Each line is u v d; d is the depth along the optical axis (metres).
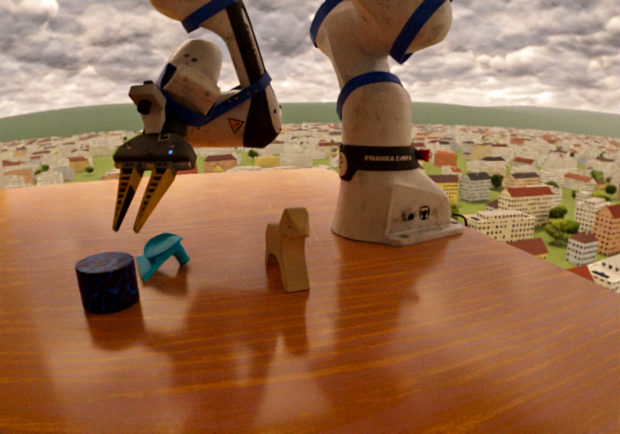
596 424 0.193
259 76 0.561
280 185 1.042
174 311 0.366
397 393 0.249
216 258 0.510
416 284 0.425
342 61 0.566
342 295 0.403
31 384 0.238
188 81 0.451
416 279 0.438
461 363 0.278
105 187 1.060
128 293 0.366
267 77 0.581
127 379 0.259
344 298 0.396
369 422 0.223
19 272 0.441
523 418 0.211
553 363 0.263
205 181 1.123
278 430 0.218
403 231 0.581
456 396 0.241
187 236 0.604
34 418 0.205
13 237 0.587
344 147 0.583
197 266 0.482
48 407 0.218
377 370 0.276
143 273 0.435
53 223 0.679
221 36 0.522
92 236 0.600
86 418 0.214
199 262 0.495
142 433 0.208
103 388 0.246
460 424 0.215
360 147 0.559
